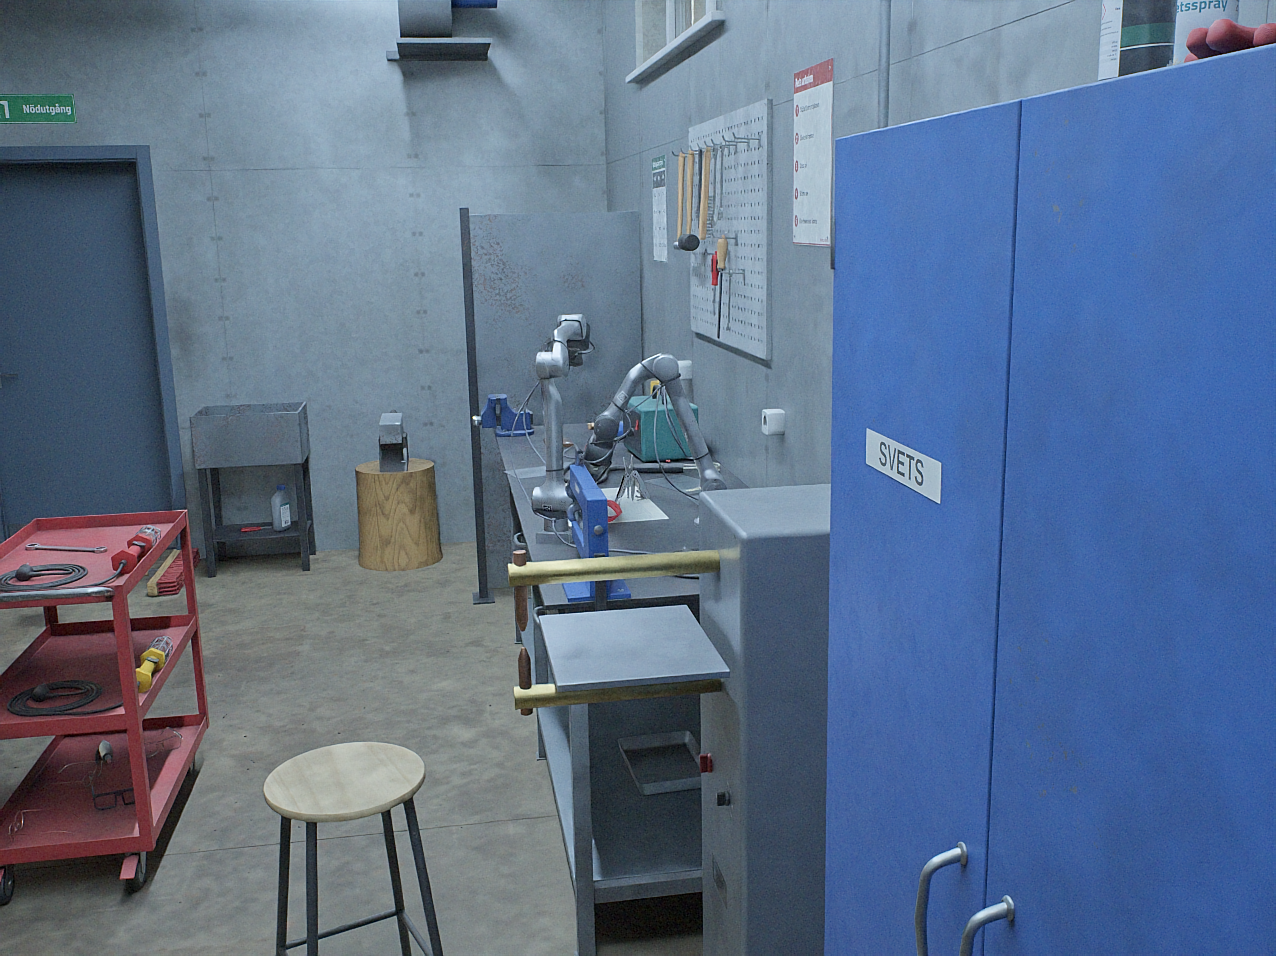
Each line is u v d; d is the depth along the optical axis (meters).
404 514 5.917
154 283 5.930
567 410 5.361
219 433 5.763
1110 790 0.856
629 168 5.478
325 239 6.035
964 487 1.070
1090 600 0.869
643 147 5.089
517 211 6.165
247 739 4.025
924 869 1.113
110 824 3.208
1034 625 0.955
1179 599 0.762
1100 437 0.843
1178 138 0.737
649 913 2.963
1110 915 0.865
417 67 5.941
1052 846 0.946
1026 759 0.981
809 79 2.826
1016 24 1.831
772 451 3.336
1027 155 0.924
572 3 6.003
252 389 6.124
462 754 3.875
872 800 1.359
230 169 5.892
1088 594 0.871
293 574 5.931
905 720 1.244
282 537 5.936
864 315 1.298
